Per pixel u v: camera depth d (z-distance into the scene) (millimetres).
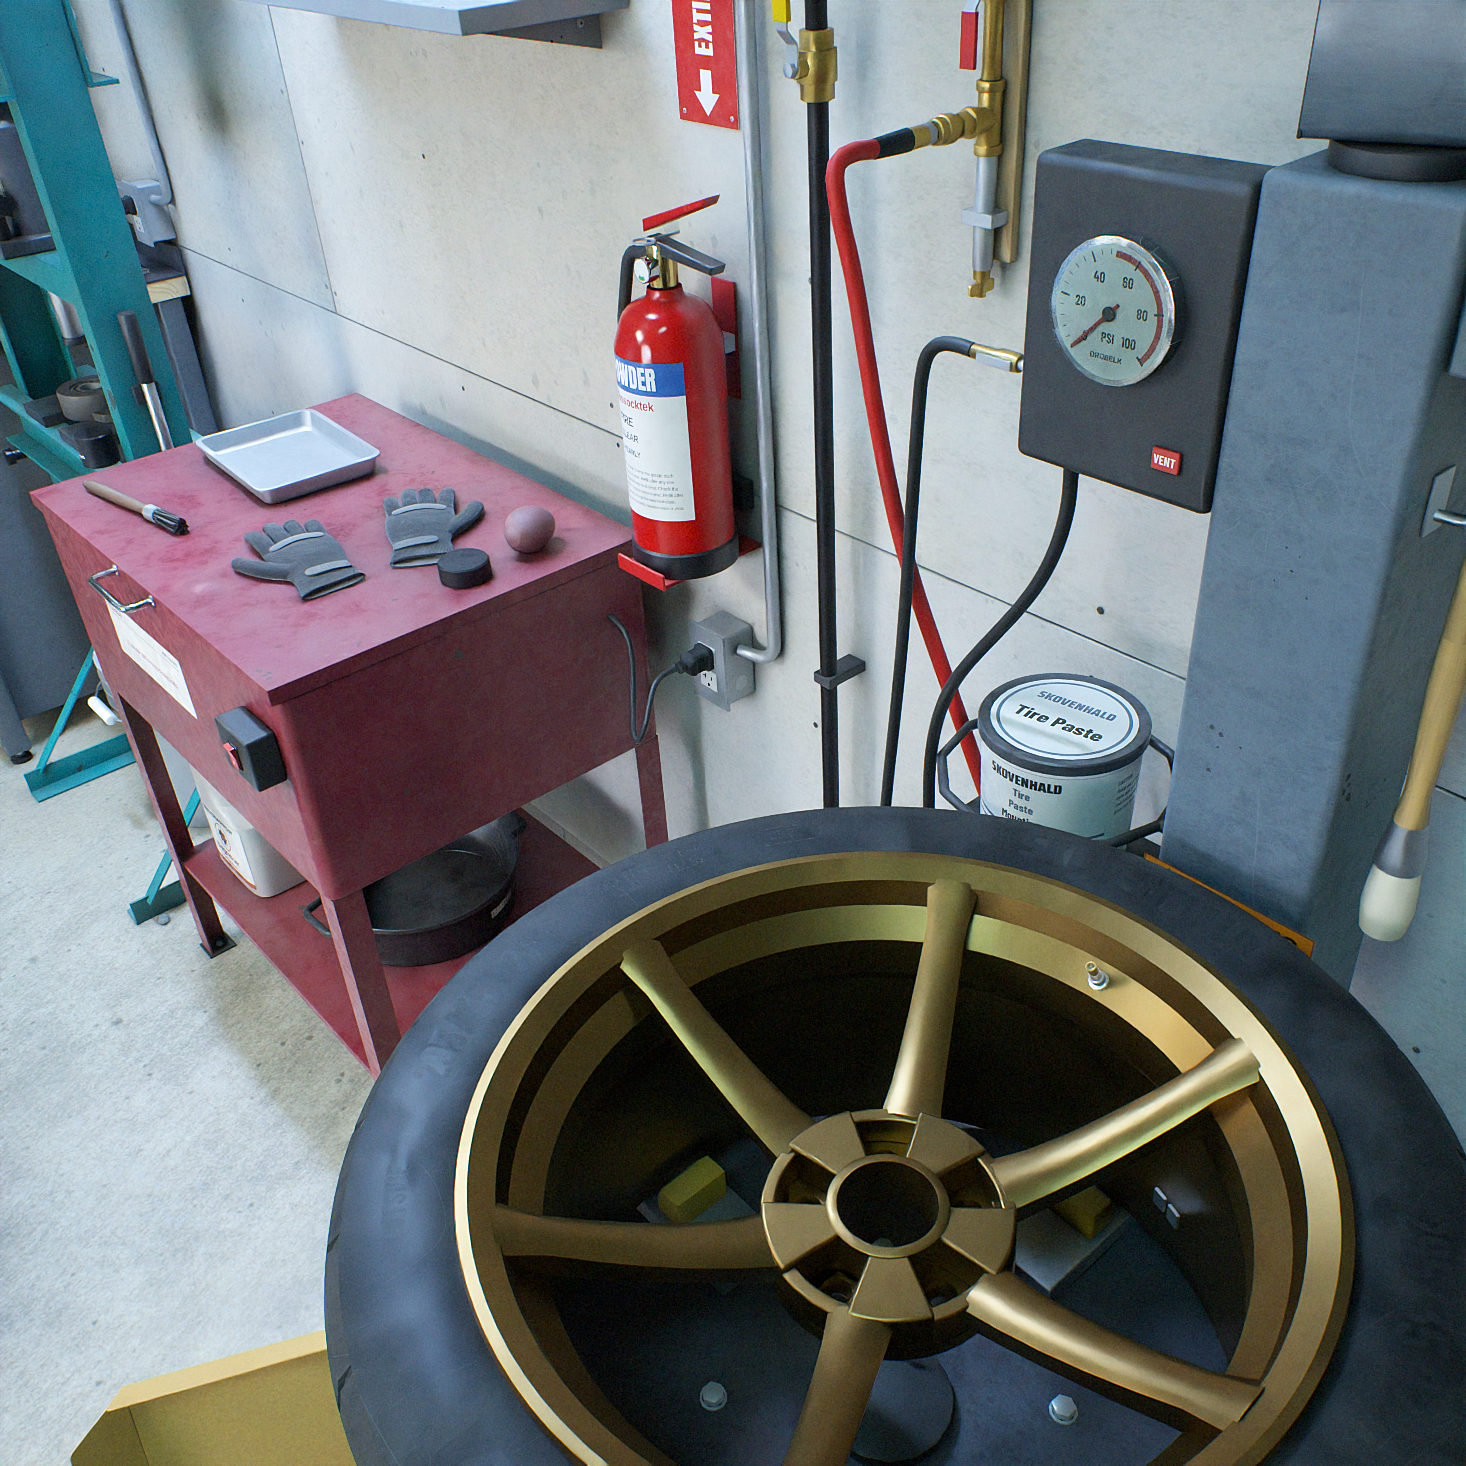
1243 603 981
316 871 1747
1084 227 955
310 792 1673
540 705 1857
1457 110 781
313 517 1950
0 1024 2442
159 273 2915
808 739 1899
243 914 2313
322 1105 2249
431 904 2302
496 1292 806
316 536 1848
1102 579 1392
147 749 2347
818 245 1419
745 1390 1075
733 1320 1123
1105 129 1190
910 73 1320
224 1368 1524
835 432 1604
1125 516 1339
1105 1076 1076
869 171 1407
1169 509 1297
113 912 2671
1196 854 1112
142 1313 1960
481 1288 804
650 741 2032
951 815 1149
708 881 1087
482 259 2031
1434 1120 875
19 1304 1984
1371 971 1340
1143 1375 783
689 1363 1095
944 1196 930
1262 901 1080
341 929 1793
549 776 1920
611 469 1998
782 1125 986
